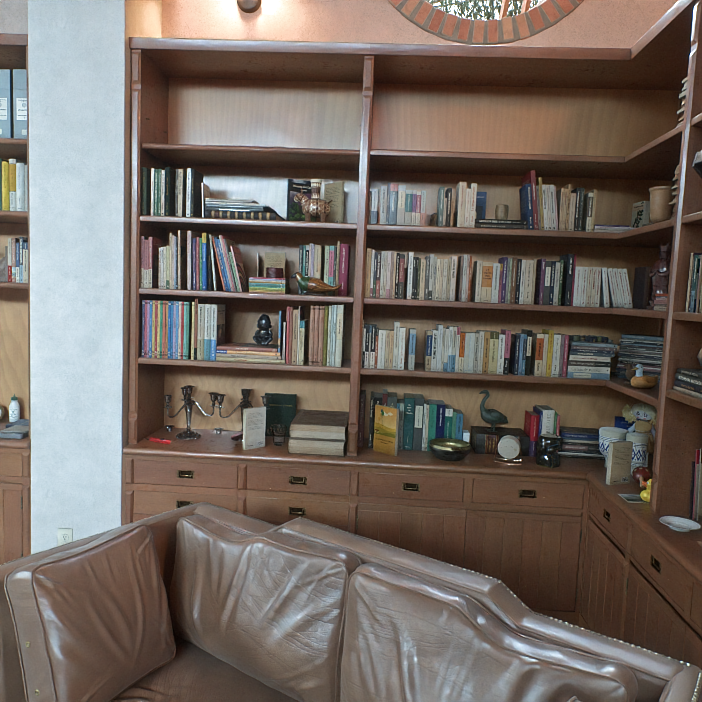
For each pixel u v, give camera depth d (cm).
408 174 321.7
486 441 309.9
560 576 291.2
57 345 293.7
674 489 231.4
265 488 294.8
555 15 310.1
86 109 283.2
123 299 290.6
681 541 206.6
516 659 142.4
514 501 289.2
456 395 330.6
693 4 221.7
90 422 296.2
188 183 292.3
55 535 302.1
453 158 284.6
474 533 291.5
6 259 301.7
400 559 177.8
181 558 206.6
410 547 293.7
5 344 340.8
